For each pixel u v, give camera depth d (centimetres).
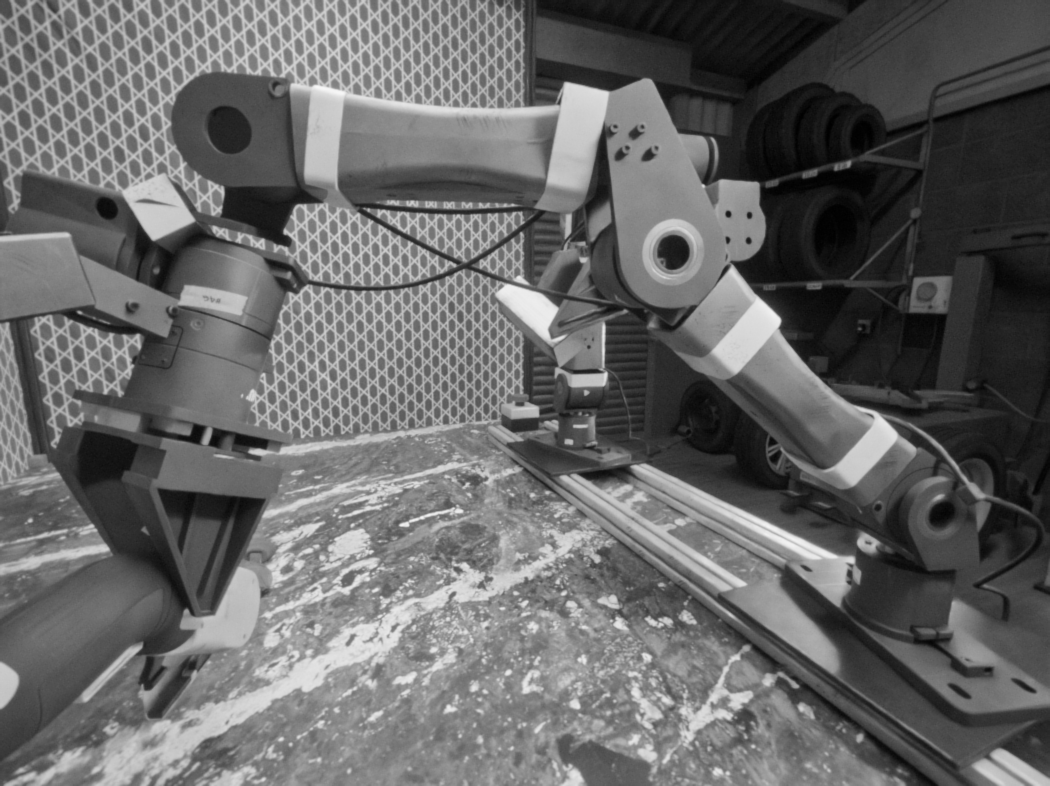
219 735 35.1
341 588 53.0
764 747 34.4
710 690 39.4
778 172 336.9
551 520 69.6
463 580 54.6
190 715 36.7
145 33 88.7
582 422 85.6
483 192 30.2
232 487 27.3
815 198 308.1
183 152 27.2
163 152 92.5
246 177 27.8
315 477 85.9
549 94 354.6
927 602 37.3
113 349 94.8
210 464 26.1
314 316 107.2
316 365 109.1
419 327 116.2
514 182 29.2
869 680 35.5
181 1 89.8
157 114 91.2
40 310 21.3
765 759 33.5
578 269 57.6
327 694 38.8
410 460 95.3
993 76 271.2
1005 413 255.3
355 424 114.5
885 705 33.3
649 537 58.1
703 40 375.2
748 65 403.5
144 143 91.3
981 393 285.1
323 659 42.5
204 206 96.4
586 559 59.2
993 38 270.1
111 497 29.3
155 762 33.0
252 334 29.8
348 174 28.1
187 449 25.1
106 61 87.3
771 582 47.8
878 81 325.3
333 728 35.7
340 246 106.8
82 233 27.5
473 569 56.9
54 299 21.6
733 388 34.5
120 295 25.4
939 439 212.3
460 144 28.3
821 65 357.4
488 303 121.6
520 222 121.1
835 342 364.3
